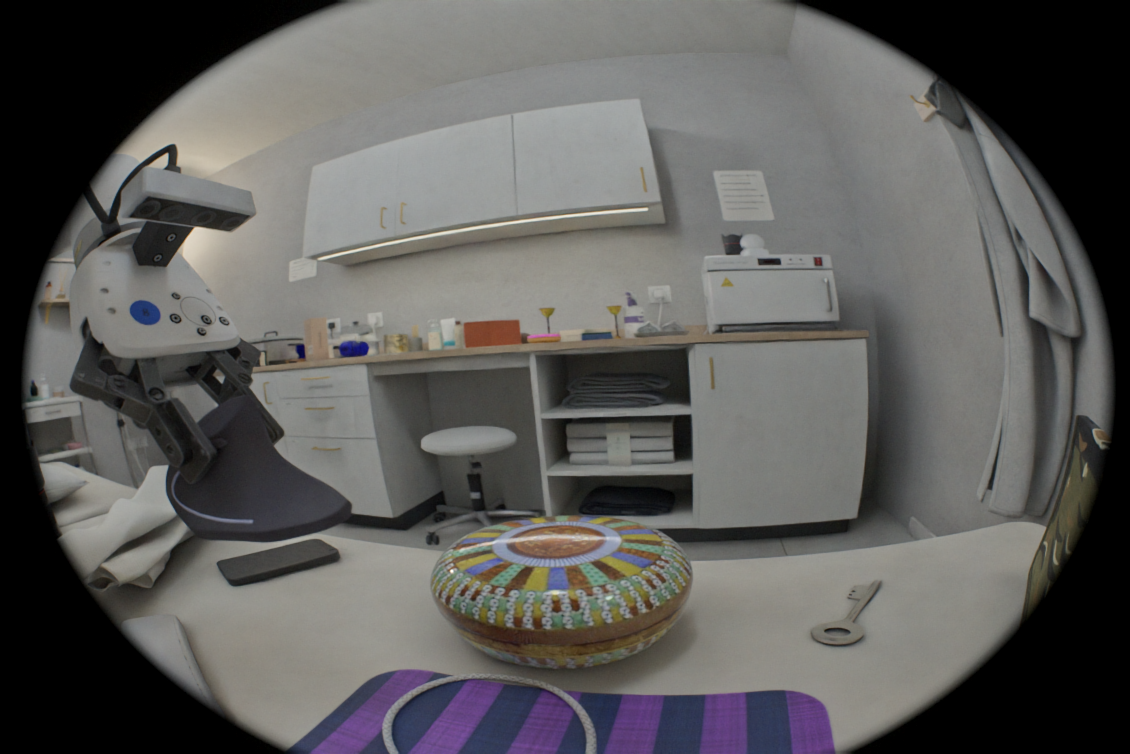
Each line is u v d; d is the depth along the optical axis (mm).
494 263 2011
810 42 1170
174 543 292
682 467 1539
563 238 1935
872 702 130
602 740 143
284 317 2298
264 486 186
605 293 1930
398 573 354
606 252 1906
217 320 217
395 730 144
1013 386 608
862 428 1347
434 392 2122
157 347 166
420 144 1680
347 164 1765
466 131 1632
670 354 1896
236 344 228
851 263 1689
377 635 245
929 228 1061
